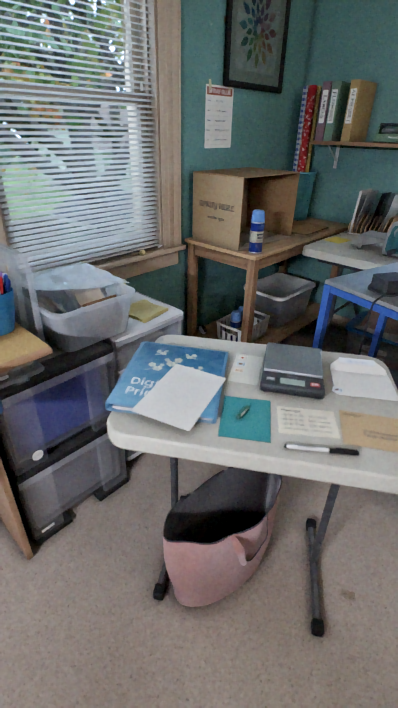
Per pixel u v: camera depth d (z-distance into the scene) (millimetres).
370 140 2289
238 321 2240
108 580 1233
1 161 1357
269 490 1263
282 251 2042
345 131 2144
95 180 1640
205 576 1085
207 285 2439
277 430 806
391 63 2088
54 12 1310
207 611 1160
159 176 1863
